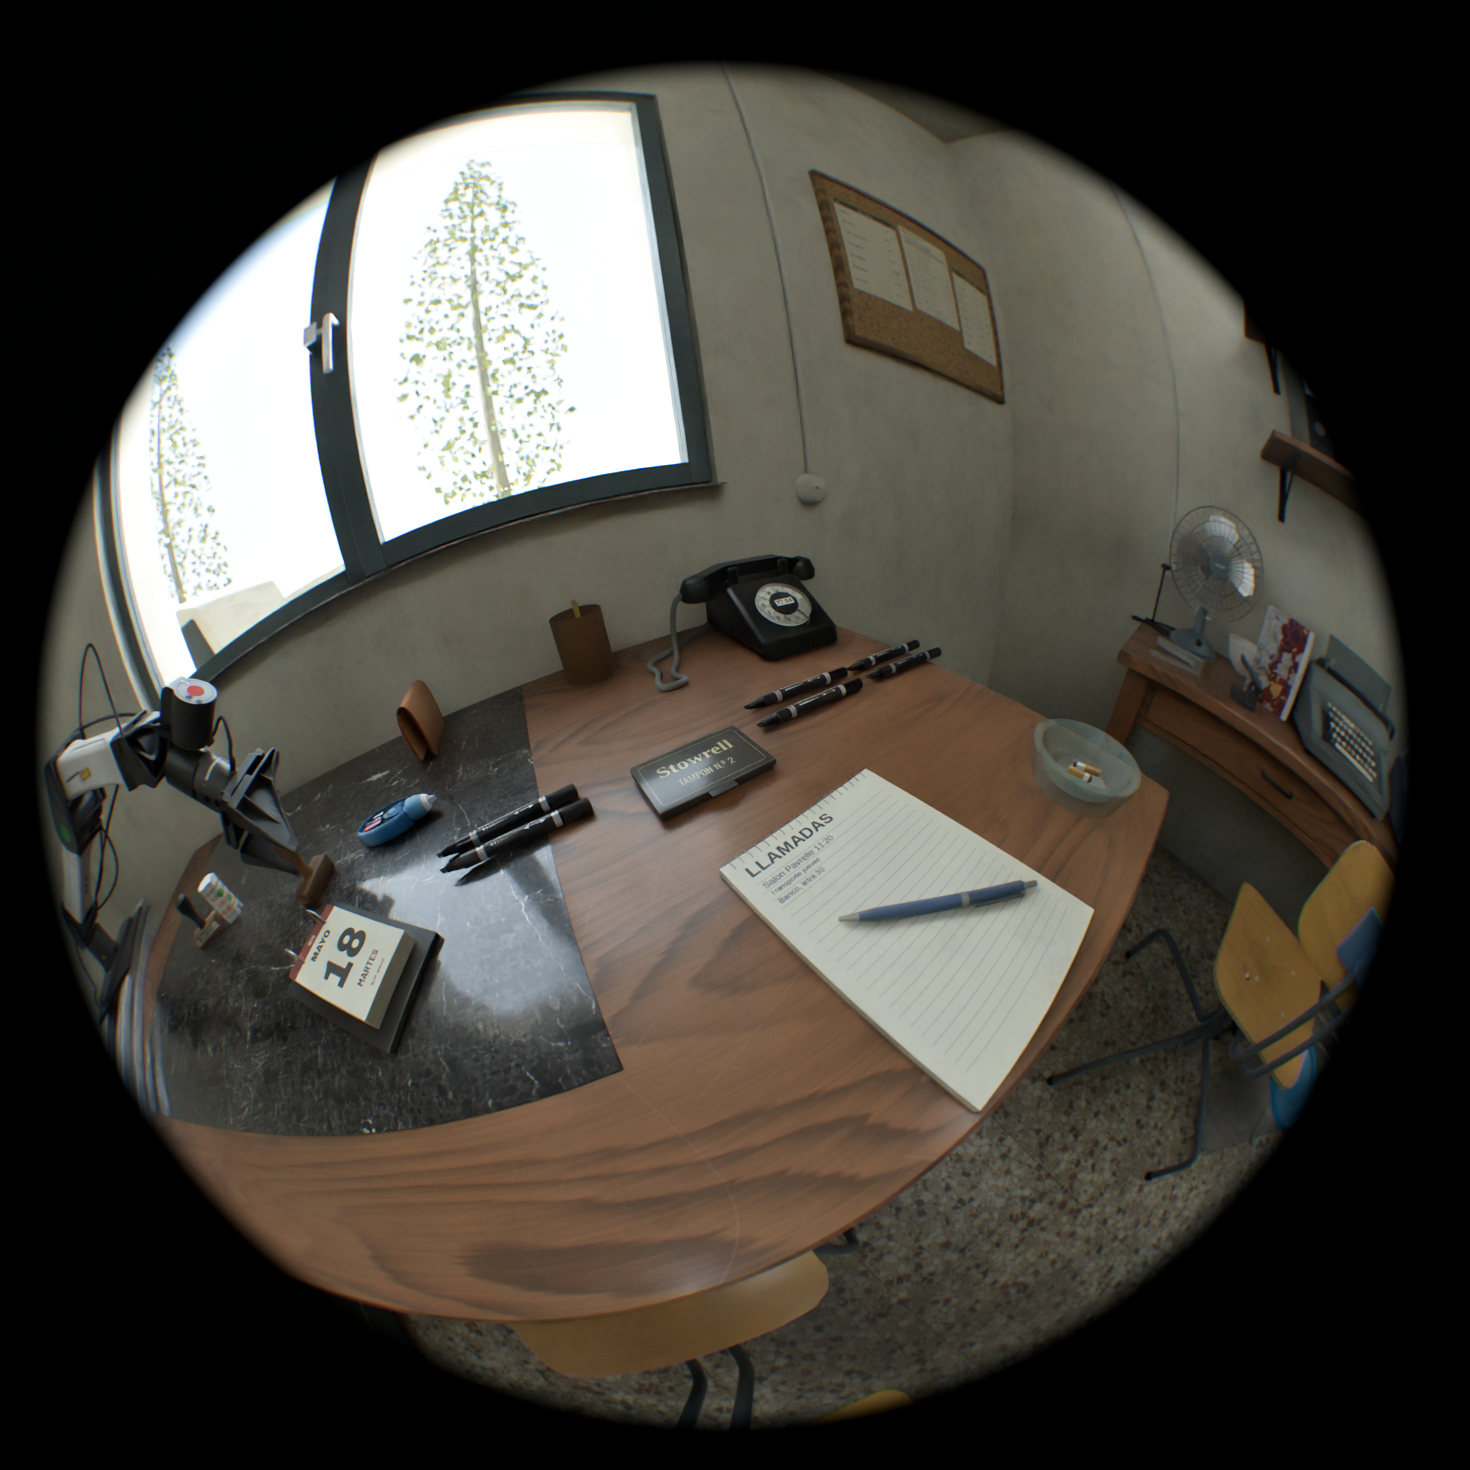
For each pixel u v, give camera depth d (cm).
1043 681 119.7
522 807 32.3
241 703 33.5
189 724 14.5
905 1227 32.2
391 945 19.5
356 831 33.4
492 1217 8.0
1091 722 105.3
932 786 30.5
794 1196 10.0
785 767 35.1
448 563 46.2
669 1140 12.9
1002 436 84.1
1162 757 80.8
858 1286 22.6
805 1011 18.1
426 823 33.7
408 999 18.0
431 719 45.8
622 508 55.1
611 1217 9.2
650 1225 9.0
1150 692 53.5
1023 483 93.4
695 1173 11.4
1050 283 35.0
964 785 30.0
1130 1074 38.3
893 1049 15.4
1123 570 75.7
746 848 28.2
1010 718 36.7
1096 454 64.8
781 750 37.2
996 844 24.6
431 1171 9.3
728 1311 11.1
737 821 30.5
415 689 44.1
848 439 65.5
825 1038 16.6
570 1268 6.4
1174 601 62.9
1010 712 37.6
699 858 27.9
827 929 21.2
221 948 17.0
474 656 54.8
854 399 60.9
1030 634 118.0
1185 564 47.4
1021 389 72.9
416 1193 7.7
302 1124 7.8
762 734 39.7
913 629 103.1
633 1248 7.8
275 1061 10.7
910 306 49.5
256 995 14.7
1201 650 50.0
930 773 31.8
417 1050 15.6
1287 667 23.3
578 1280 5.8
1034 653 119.3
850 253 37.9
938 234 35.1
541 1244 7.3
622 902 25.3
